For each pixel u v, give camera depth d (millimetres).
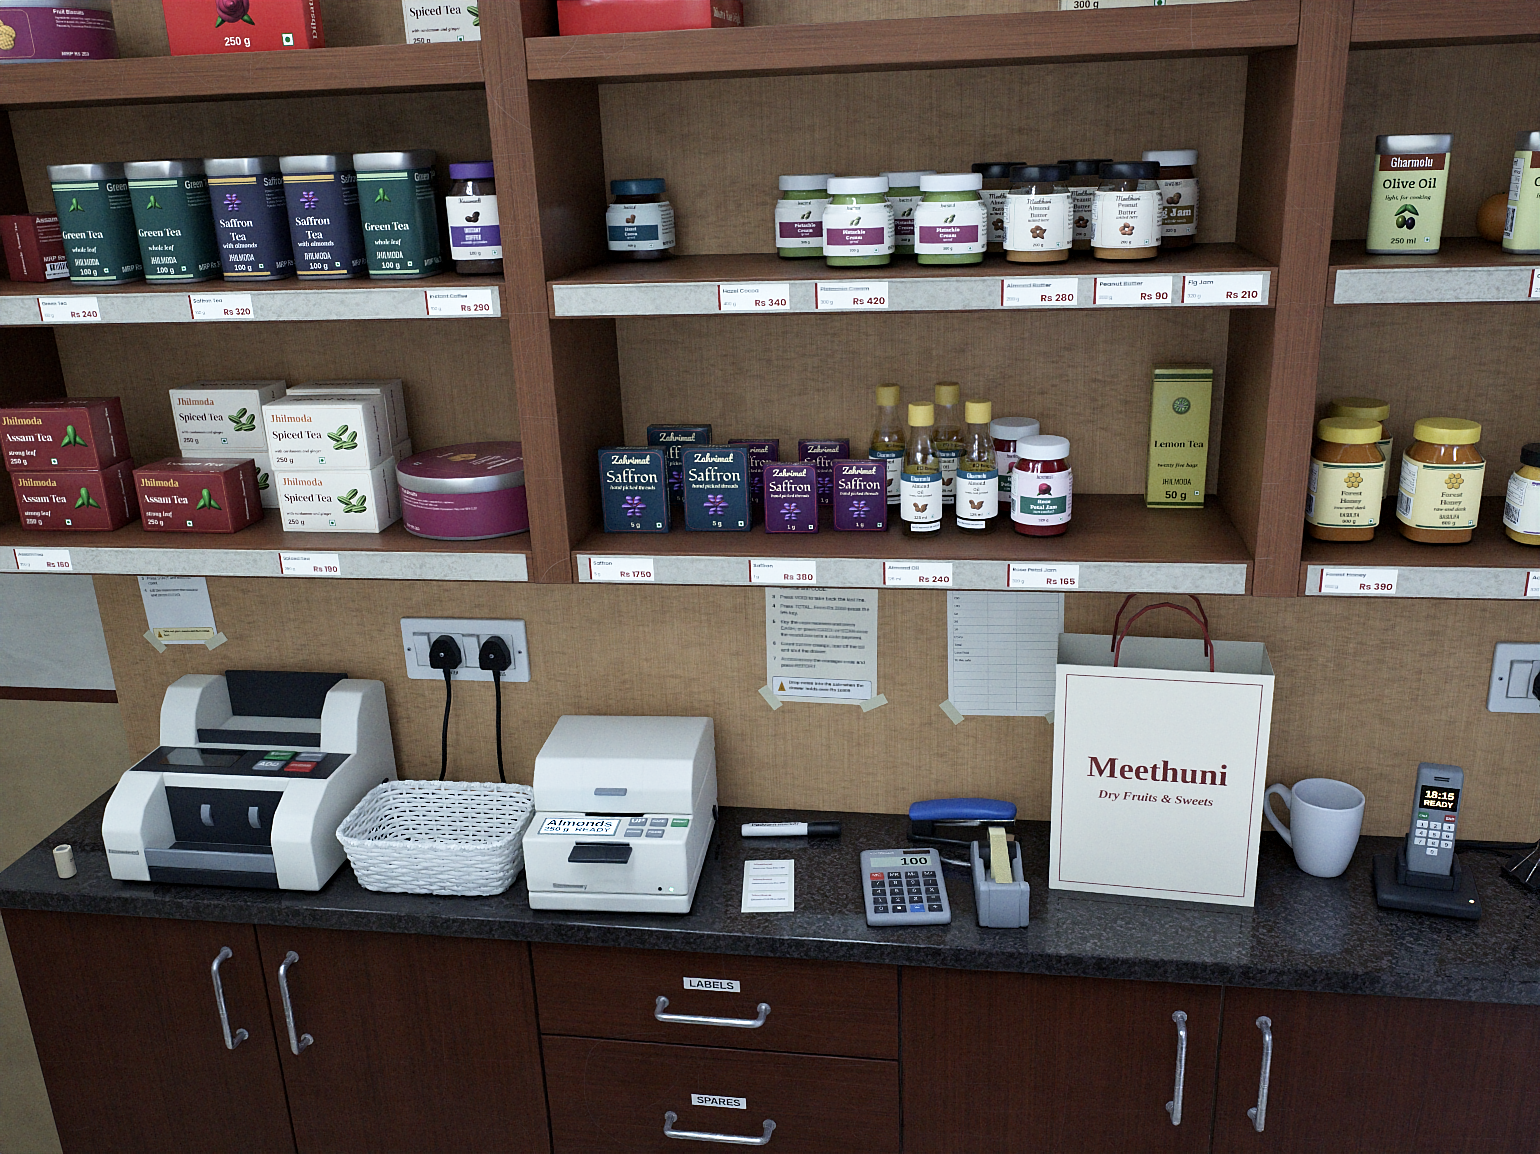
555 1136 1748
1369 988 1469
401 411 1708
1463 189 1471
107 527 1648
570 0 1386
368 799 1759
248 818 1745
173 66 1396
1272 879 1644
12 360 1723
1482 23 1194
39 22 1431
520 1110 1743
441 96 1615
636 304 1398
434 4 1494
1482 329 1514
